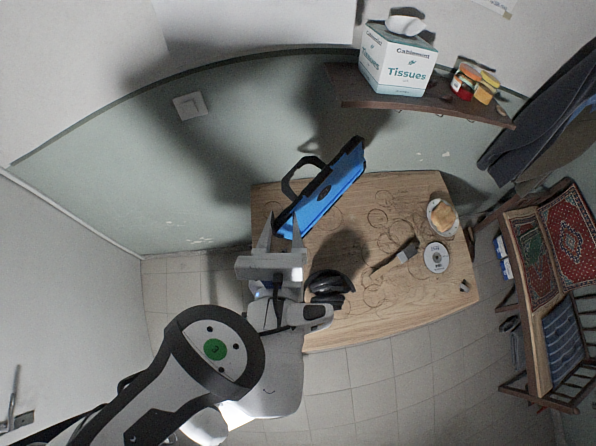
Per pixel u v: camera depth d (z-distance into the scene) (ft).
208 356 0.499
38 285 1.466
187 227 3.613
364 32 1.055
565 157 1.662
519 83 1.302
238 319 0.660
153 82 1.216
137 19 0.709
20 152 1.043
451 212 2.544
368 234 2.529
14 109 0.715
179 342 0.499
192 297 4.491
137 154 1.860
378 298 2.235
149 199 2.648
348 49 1.302
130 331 3.368
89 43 0.681
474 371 3.542
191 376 0.454
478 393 3.236
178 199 2.805
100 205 2.437
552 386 1.988
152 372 0.427
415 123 2.082
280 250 2.454
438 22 0.968
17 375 0.828
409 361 3.893
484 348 3.770
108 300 3.028
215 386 0.466
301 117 1.937
